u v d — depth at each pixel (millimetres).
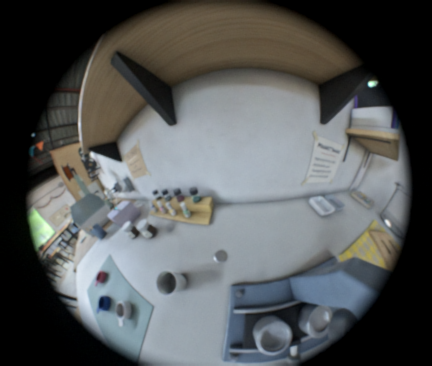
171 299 52
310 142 136
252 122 159
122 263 79
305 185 222
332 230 82
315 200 201
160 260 130
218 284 91
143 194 405
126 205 239
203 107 150
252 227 208
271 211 242
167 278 85
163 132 195
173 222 258
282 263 97
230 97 127
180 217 265
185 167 262
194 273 113
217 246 174
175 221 262
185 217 264
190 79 93
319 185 202
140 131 186
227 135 191
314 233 114
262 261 118
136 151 236
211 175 267
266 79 72
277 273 83
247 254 143
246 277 97
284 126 141
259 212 251
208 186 293
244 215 254
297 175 211
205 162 245
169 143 217
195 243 186
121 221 184
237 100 130
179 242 187
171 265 124
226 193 300
